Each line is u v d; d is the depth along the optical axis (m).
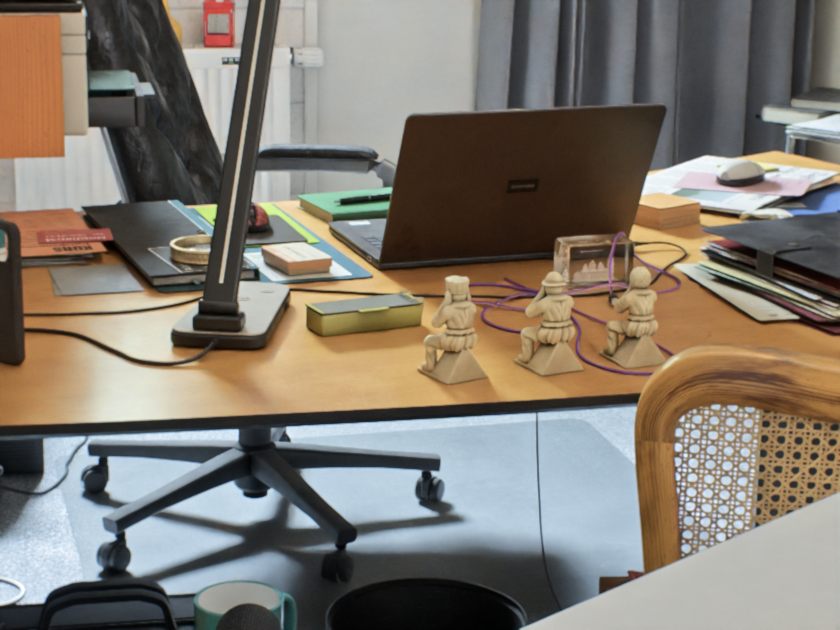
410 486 3.977
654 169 5.154
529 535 3.727
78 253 2.688
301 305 2.504
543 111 2.586
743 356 1.777
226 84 4.933
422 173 2.596
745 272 2.608
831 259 2.505
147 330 2.378
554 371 2.225
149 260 2.644
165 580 3.489
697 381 1.795
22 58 2.836
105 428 2.039
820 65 5.252
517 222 2.708
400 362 2.264
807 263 2.488
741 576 1.319
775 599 1.283
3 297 2.208
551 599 3.435
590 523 3.793
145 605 2.617
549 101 5.032
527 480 4.023
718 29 5.124
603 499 3.922
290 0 5.049
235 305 2.298
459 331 2.182
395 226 2.645
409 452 3.844
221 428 2.077
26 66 2.840
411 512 3.835
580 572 3.555
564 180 2.681
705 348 1.796
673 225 2.980
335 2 5.086
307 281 2.616
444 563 3.586
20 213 2.925
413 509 3.851
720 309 2.518
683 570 1.328
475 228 2.692
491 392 2.157
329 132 5.175
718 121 5.181
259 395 2.133
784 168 3.350
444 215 2.658
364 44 5.130
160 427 2.051
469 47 5.187
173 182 3.390
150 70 3.425
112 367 2.226
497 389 2.168
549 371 2.222
